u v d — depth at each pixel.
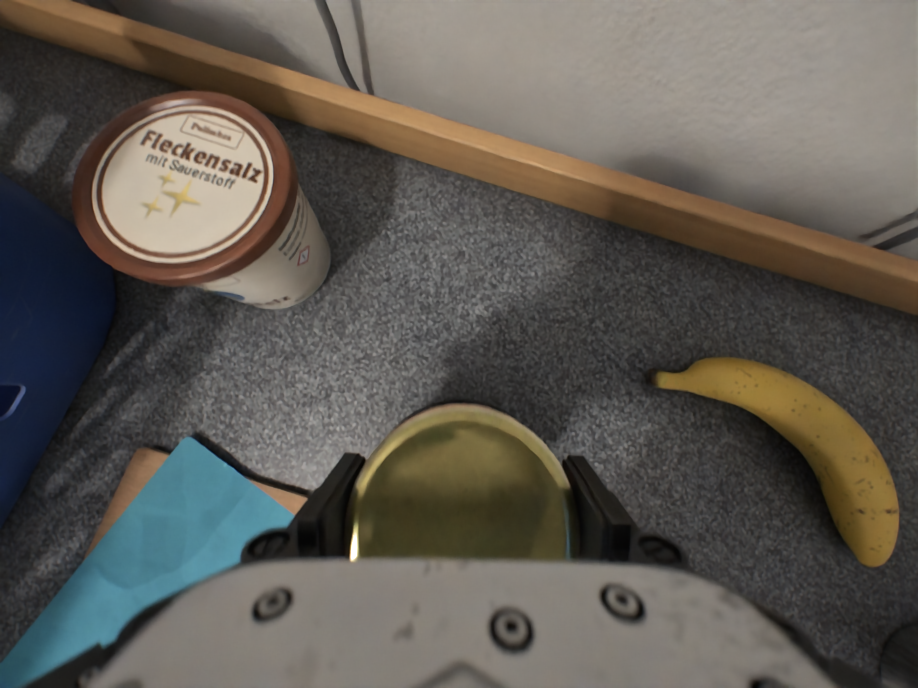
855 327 0.252
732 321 0.251
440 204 0.266
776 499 0.227
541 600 0.054
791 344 0.248
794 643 0.068
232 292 0.193
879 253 0.226
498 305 0.251
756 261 0.253
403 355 0.242
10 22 0.280
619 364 0.243
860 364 0.246
